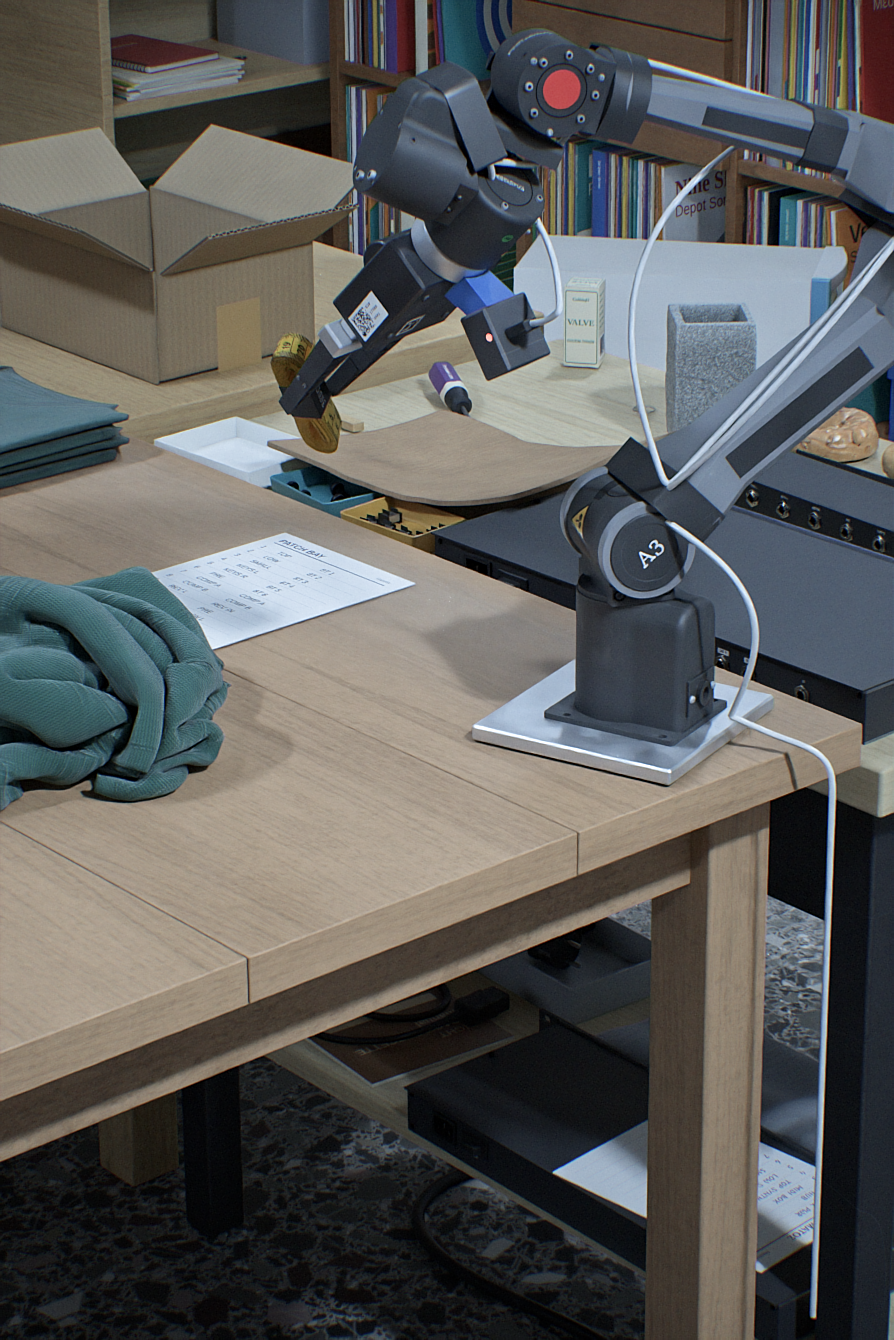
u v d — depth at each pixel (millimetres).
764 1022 3521
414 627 2412
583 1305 3034
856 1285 2474
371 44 5438
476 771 2179
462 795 2145
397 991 2113
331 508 2720
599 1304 3036
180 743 2150
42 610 2164
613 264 4598
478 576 2505
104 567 2527
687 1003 2302
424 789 2154
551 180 5190
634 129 2069
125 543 2575
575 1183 2679
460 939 2137
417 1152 3282
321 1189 3220
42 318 3115
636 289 2123
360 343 2154
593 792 2148
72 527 2609
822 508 2633
